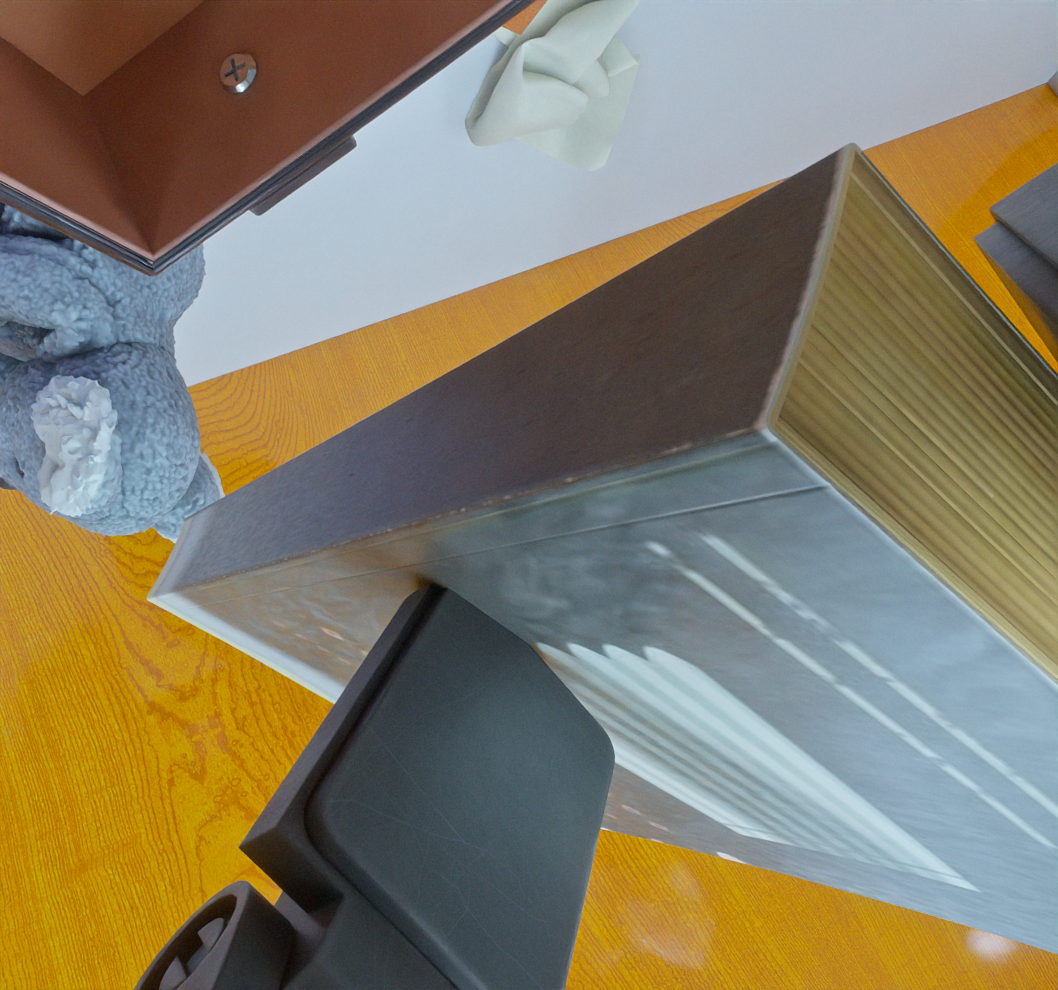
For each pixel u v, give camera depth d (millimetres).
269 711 653
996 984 660
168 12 199
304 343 752
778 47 687
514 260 789
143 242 196
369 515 98
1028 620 60
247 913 67
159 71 202
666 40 617
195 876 611
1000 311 61
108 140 204
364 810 74
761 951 644
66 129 192
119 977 586
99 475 409
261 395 737
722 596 70
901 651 66
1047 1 828
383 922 72
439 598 97
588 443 64
